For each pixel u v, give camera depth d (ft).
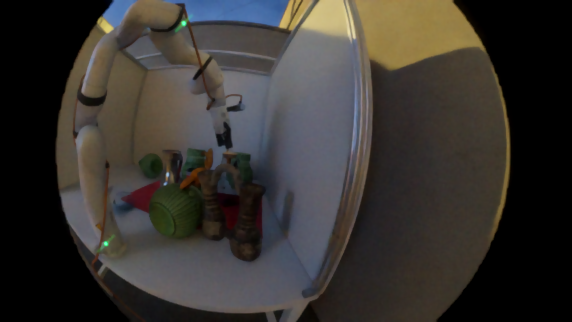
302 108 1.337
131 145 2.437
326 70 0.934
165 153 1.465
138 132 2.548
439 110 0.661
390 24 0.934
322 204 0.866
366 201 1.522
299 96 1.437
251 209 0.899
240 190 0.901
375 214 1.336
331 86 0.874
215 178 1.039
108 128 1.380
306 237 0.990
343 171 0.719
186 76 2.871
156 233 0.856
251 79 3.419
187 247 0.883
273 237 1.360
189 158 2.145
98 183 0.318
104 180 0.397
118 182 1.317
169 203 0.832
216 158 3.359
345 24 0.654
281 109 2.108
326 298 1.582
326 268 0.590
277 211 1.807
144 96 2.490
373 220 1.340
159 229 0.760
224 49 3.553
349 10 0.504
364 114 0.564
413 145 0.980
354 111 0.582
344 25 0.667
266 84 3.550
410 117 1.009
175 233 0.803
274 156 2.238
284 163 1.718
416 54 0.759
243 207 0.895
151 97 2.587
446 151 0.611
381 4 0.887
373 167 1.500
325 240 0.759
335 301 1.353
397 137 1.182
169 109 2.836
